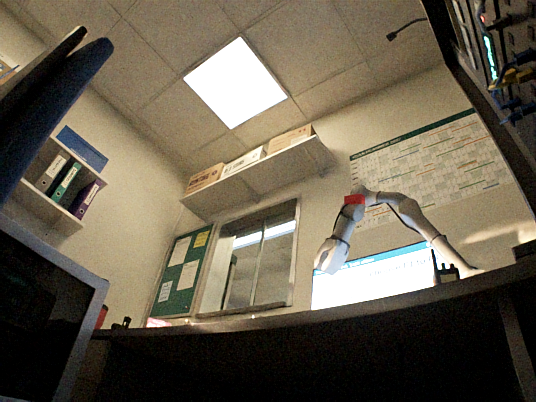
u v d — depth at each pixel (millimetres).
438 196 1314
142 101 2393
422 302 434
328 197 1760
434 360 702
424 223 888
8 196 228
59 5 1776
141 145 2623
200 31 1908
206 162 2852
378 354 667
